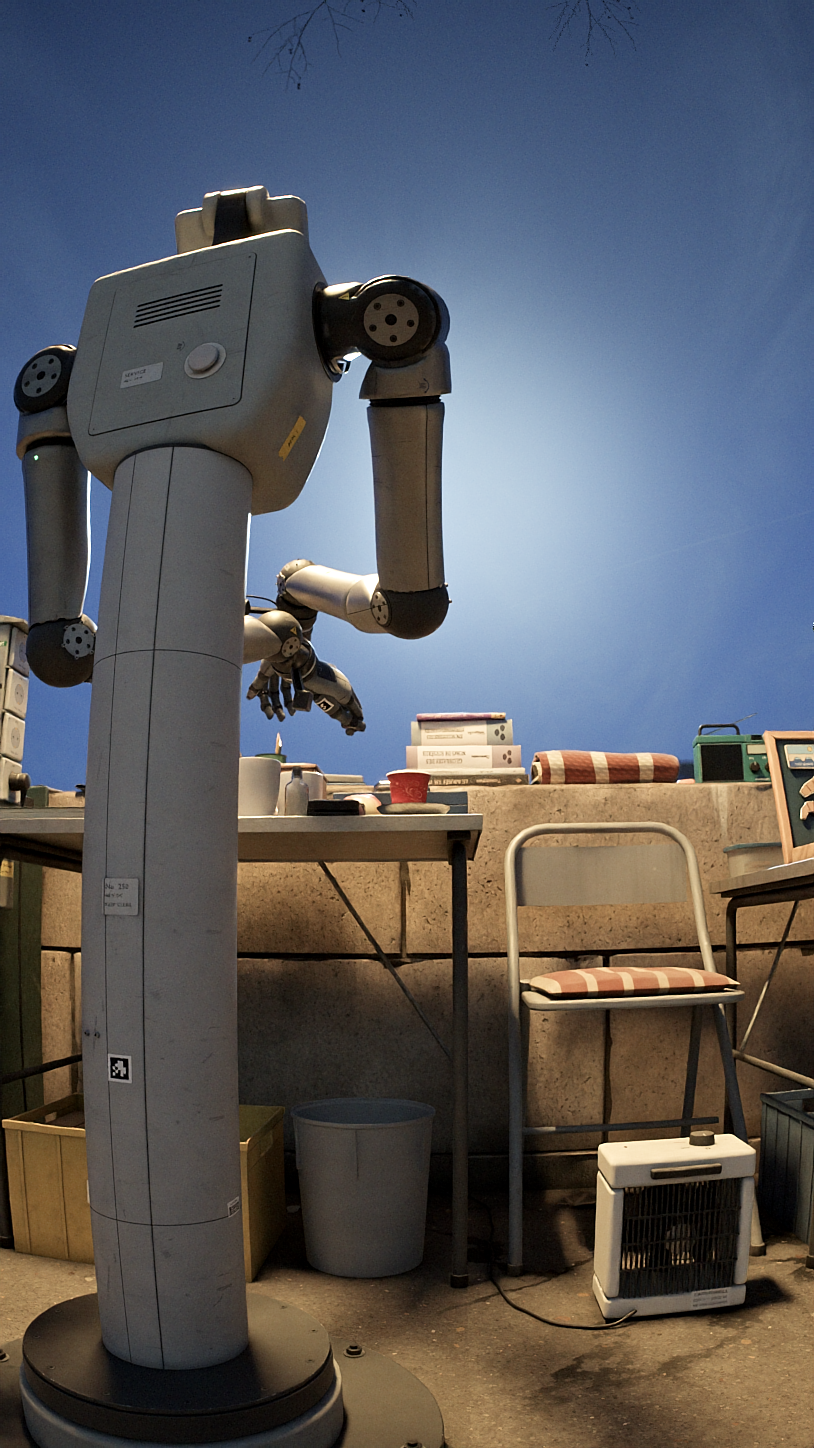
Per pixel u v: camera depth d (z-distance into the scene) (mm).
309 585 1290
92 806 799
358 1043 1897
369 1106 1553
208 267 874
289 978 1925
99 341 892
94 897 781
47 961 1958
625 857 1842
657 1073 1850
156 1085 743
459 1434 800
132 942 760
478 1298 1213
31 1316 1040
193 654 812
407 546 1037
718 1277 1122
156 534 818
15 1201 1304
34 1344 711
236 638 859
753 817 1922
